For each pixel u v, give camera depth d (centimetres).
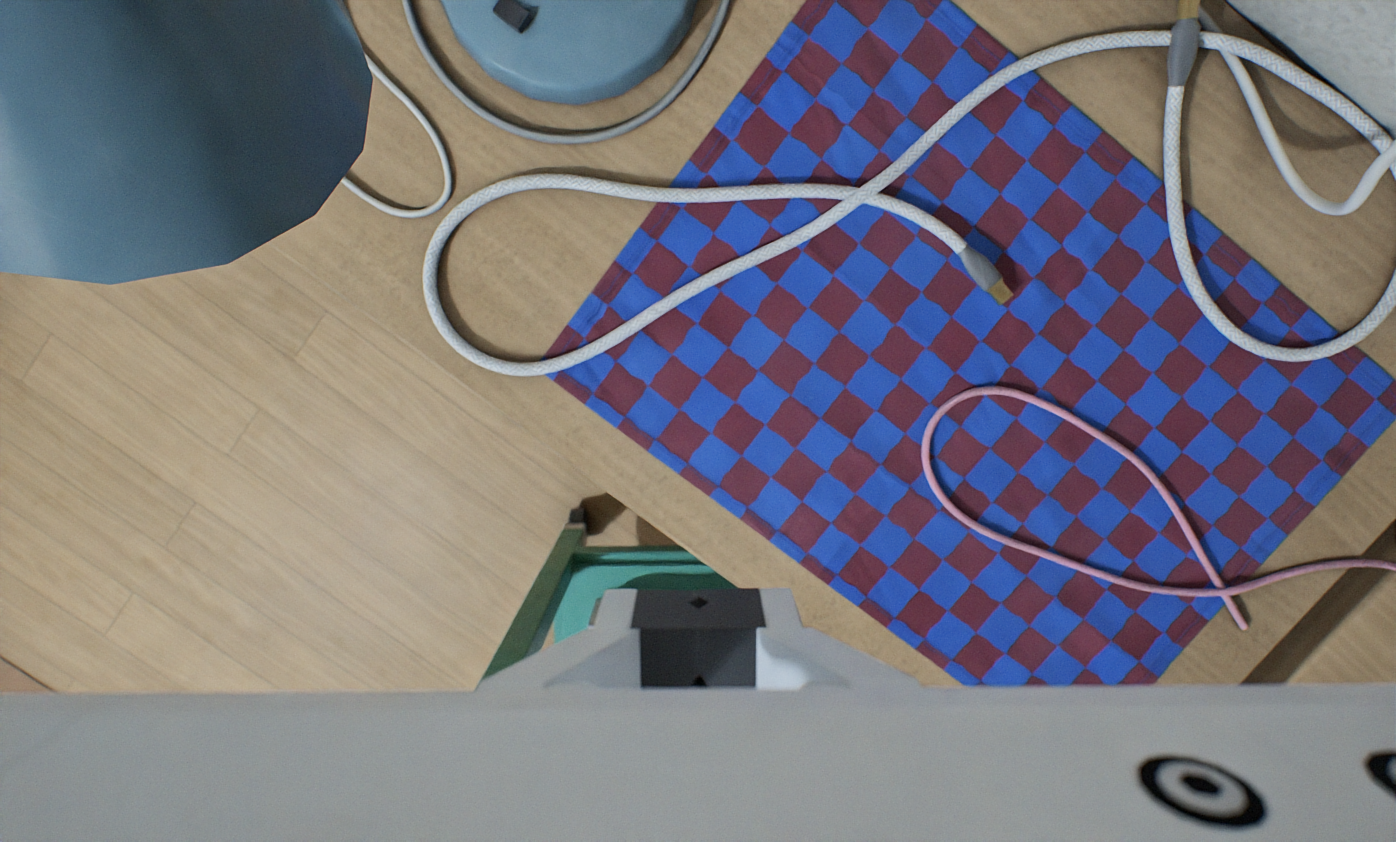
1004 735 6.6
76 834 5.5
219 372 139.0
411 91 44.8
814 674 9.7
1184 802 5.7
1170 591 48.9
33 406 140.1
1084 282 46.3
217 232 19.8
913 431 47.8
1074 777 6.1
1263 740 6.5
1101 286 46.3
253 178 19.8
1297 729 6.7
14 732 6.8
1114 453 48.0
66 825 5.6
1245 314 46.6
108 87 16.4
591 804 5.8
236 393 139.6
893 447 47.9
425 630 146.7
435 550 144.2
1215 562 49.1
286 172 20.4
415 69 44.6
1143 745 6.5
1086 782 6.0
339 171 22.2
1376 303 46.6
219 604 146.0
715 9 44.0
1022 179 45.4
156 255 19.5
